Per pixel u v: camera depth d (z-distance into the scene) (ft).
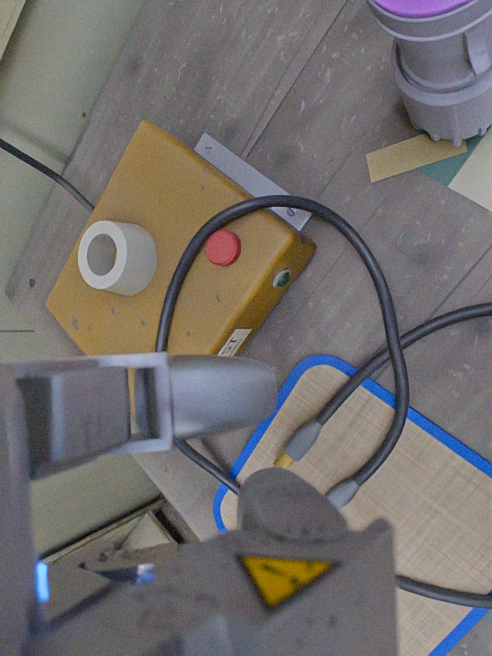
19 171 1.382
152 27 1.273
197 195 1.010
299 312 1.072
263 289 0.972
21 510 0.197
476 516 0.884
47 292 1.507
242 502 0.323
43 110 1.307
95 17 1.231
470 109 0.720
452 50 0.587
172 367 0.397
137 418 0.430
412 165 0.940
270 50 1.095
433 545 0.924
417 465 0.937
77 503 3.524
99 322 1.164
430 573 0.927
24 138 1.324
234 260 0.958
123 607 0.171
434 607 0.924
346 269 1.015
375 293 0.985
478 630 0.894
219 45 1.166
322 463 1.038
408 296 0.952
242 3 1.130
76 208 1.433
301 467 1.064
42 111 1.307
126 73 1.323
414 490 0.941
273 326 1.105
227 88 1.156
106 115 1.364
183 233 1.030
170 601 0.174
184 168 1.026
